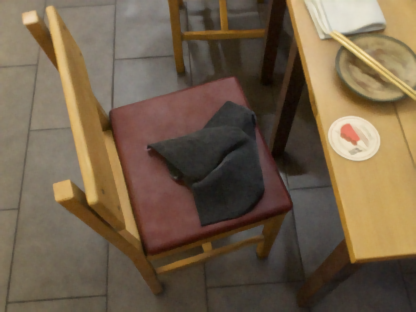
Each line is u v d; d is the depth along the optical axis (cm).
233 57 176.3
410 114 80.9
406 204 73.0
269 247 128.8
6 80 172.8
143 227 98.5
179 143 103.8
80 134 69.5
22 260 140.3
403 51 85.4
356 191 74.1
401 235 70.6
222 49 178.2
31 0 192.3
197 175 99.9
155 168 105.0
